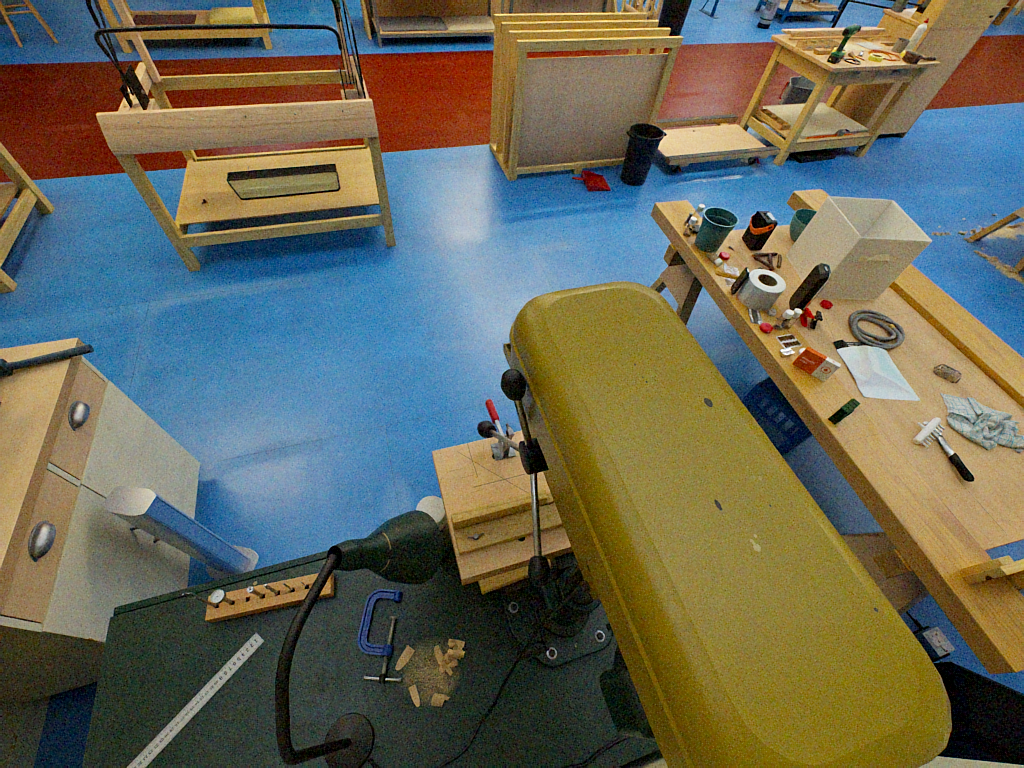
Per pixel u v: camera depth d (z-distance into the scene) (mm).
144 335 2461
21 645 1057
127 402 1527
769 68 4025
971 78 6026
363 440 2160
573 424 421
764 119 4264
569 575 806
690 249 2154
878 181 4090
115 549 1323
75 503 1213
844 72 3583
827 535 364
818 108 4499
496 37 3325
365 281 2838
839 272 1924
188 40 5049
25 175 2871
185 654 886
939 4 3701
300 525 1898
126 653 881
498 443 884
